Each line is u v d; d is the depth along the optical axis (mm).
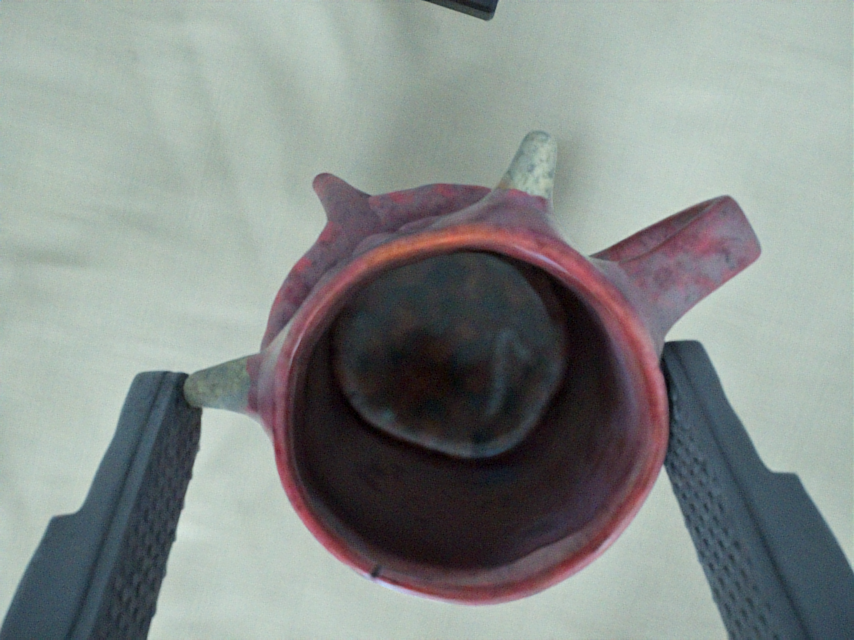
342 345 248
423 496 210
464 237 151
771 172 248
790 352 257
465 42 242
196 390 163
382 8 241
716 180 248
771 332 256
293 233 251
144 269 253
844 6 241
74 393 259
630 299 156
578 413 212
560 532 169
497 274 245
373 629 271
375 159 248
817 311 255
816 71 244
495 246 154
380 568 162
